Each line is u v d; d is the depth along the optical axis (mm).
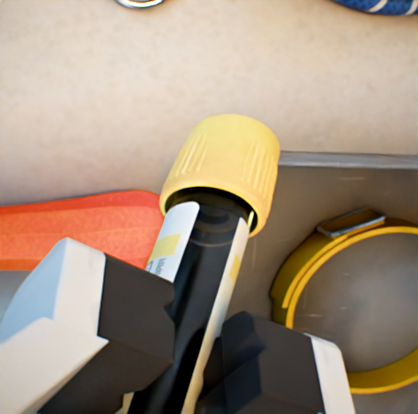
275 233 369
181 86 341
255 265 371
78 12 321
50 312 81
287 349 98
